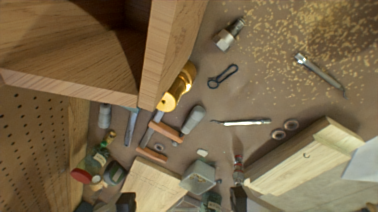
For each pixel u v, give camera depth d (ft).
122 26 1.000
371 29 0.848
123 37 0.888
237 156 1.581
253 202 0.371
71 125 1.488
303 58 0.969
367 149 1.592
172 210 2.562
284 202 7.054
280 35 0.950
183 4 0.455
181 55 0.752
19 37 0.503
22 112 0.906
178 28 0.504
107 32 0.875
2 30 0.457
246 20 0.942
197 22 0.841
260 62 1.059
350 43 0.902
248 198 0.384
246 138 1.457
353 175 1.819
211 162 1.753
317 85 1.067
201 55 1.114
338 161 1.150
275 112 1.246
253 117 1.314
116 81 0.593
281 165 1.291
